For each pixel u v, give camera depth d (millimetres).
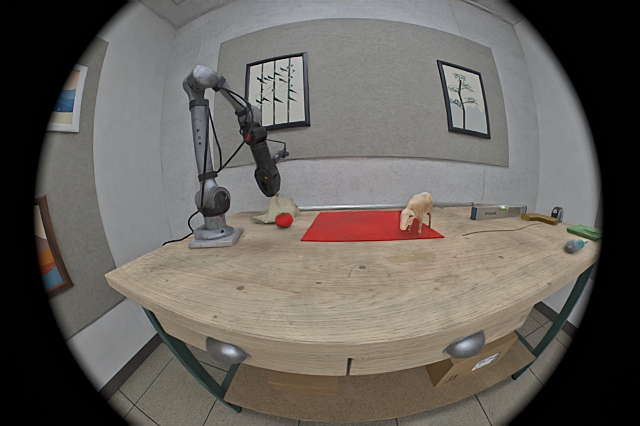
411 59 592
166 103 751
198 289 203
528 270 144
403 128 693
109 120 413
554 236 201
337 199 809
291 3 551
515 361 262
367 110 692
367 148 734
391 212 641
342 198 806
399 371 459
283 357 204
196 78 268
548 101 378
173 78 705
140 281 190
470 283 171
